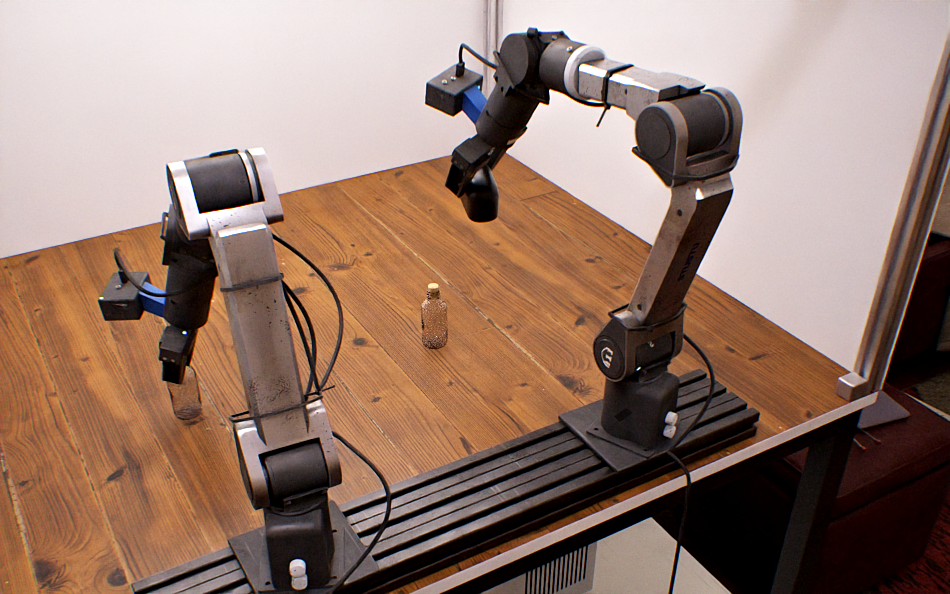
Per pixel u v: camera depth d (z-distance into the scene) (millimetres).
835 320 1403
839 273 1370
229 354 1454
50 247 1738
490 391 1373
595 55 1061
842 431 1397
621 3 1608
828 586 1945
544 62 1088
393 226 1798
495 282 1626
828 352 1434
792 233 1426
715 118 951
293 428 951
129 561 1108
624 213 1773
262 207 907
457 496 1141
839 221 1343
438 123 2018
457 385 1385
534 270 1659
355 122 1920
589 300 1576
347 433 1297
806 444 1364
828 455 1423
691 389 1306
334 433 987
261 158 913
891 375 2792
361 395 1367
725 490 2061
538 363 1430
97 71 1628
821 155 1336
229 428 1307
